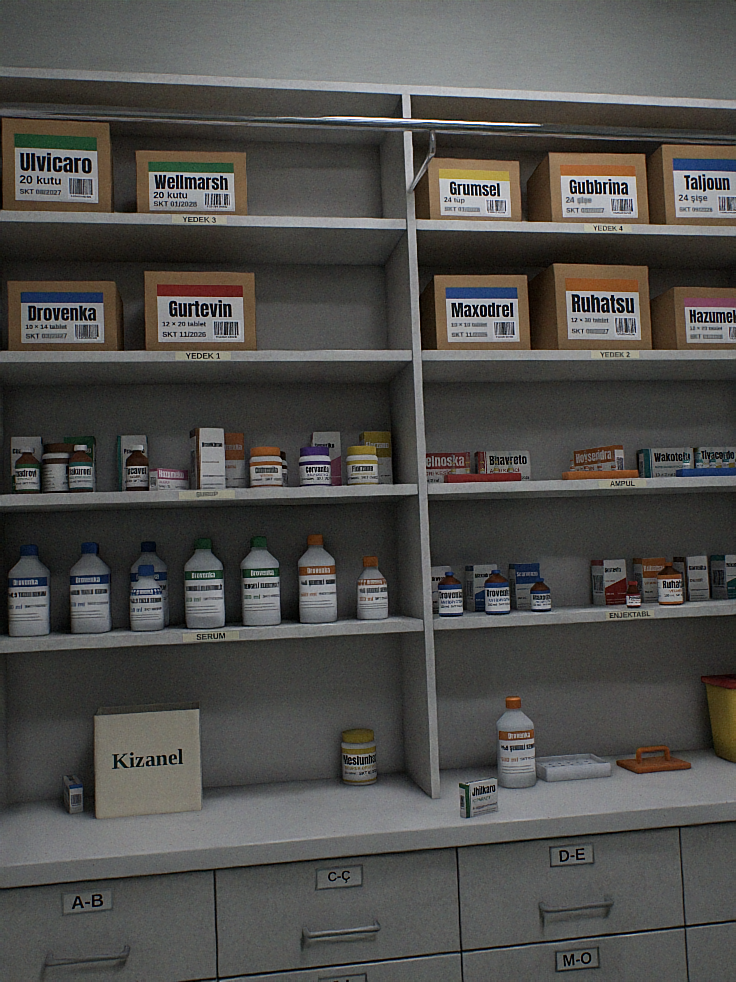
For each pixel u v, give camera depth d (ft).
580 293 7.038
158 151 6.623
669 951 6.038
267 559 6.591
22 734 6.846
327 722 7.213
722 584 7.617
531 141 7.650
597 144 7.755
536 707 7.492
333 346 7.430
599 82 8.057
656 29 8.182
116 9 7.417
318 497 6.511
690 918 6.077
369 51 7.737
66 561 6.982
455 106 7.000
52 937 5.439
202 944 5.572
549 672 7.530
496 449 7.590
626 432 7.784
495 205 6.982
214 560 6.546
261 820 6.092
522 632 7.517
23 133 6.425
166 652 7.054
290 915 5.667
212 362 6.467
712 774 6.843
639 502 7.759
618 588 7.414
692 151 7.272
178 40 7.481
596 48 8.075
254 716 7.126
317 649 7.240
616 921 5.995
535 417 7.664
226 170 6.681
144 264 7.233
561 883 5.954
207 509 7.179
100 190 6.500
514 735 6.659
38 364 6.318
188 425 7.200
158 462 7.144
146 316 6.518
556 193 7.087
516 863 5.916
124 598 7.032
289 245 6.976
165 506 6.859
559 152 7.865
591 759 7.188
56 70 6.385
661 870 6.068
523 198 7.782
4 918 5.404
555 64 8.001
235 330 6.623
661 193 7.268
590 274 7.067
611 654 7.626
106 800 6.296
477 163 6.979
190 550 7.136
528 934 5.896
